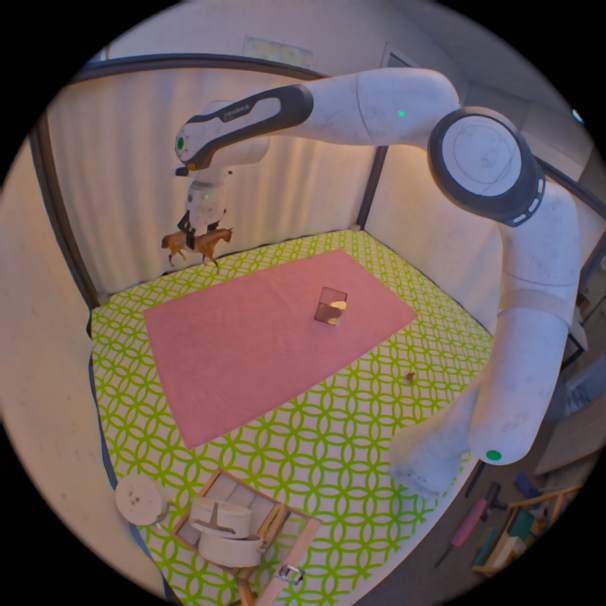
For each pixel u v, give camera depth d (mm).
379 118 200
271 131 240
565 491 459
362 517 362
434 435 365
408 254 1131
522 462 1002
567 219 125
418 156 870
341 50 905
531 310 179
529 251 166
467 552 607
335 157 899
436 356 730
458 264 922
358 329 762
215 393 529
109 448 346
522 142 101
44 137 213
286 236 1081
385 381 637
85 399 363
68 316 403
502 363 221
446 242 940
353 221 1301
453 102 156
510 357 210
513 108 1283
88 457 273
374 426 534
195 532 273
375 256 1119
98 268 585
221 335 655
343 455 472
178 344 602
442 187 167
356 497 398
